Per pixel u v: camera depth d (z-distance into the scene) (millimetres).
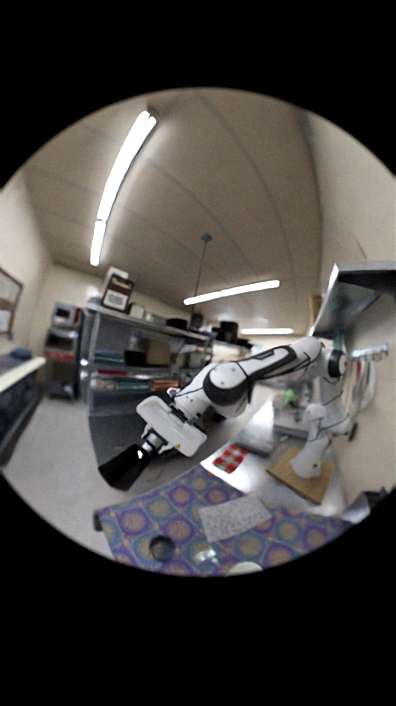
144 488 521
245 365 250
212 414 1838
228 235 1150
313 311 949
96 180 343
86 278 1984
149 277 2297
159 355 1130
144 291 3016
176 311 4095
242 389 212
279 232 924
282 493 183
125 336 2737
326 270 920
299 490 163
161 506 152
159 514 117
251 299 2722
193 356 1357
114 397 725
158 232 1172
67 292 1675
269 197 581
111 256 1557
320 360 308
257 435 624
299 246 995
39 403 765
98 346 2309
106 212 696
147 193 639
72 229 781
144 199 701
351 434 237
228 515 132
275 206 648
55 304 1158
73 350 1414
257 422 895
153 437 242
